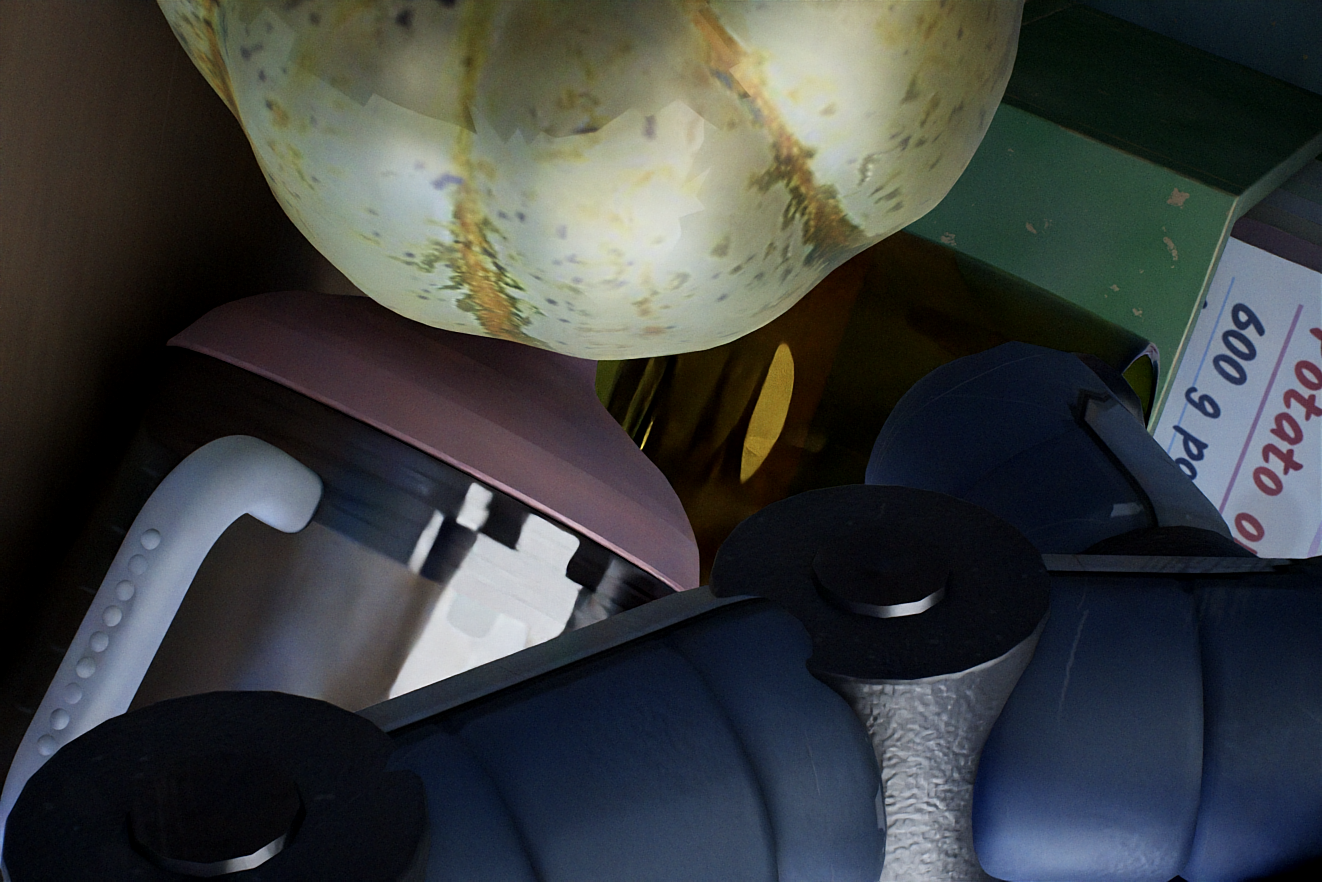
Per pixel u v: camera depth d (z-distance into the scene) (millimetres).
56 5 277
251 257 337
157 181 309
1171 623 125
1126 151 525
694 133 233
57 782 113
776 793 119
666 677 119
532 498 290
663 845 116
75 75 285
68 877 108
